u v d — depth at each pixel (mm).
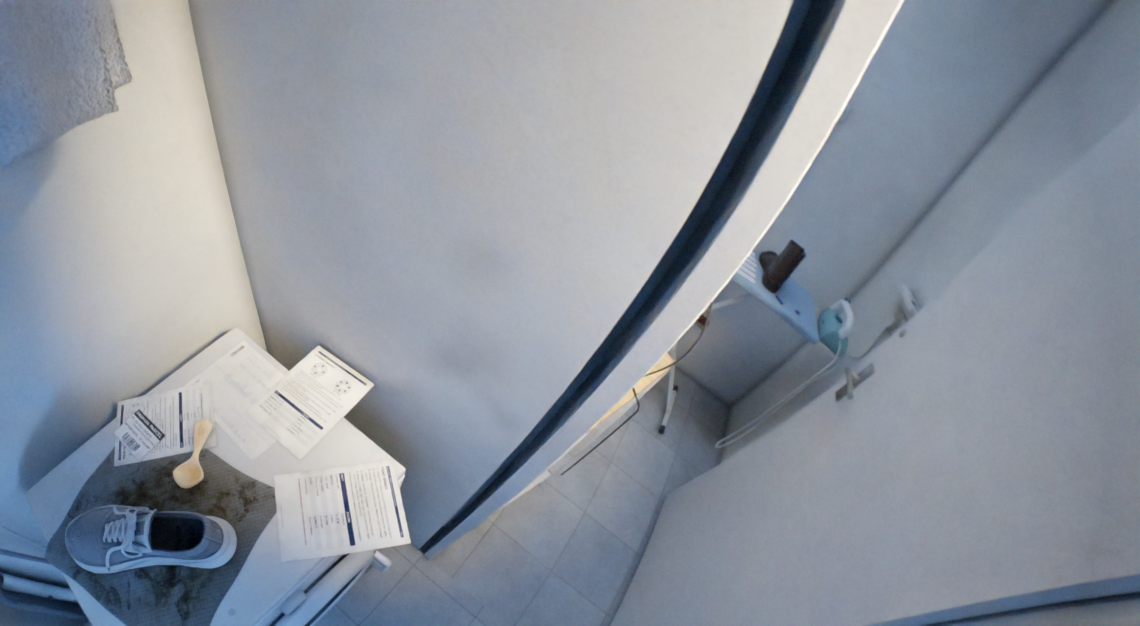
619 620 1111
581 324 369
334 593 753
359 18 312
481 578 1305
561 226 322
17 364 590
